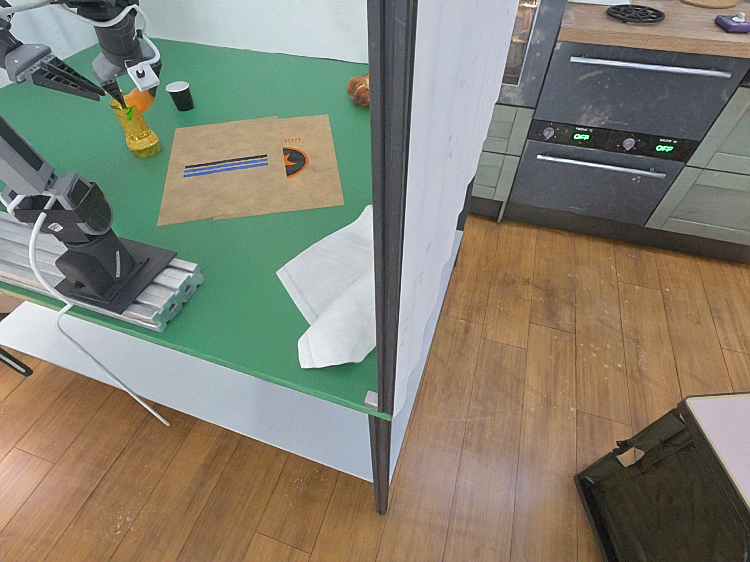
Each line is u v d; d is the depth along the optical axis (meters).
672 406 1.370
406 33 0.178
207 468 1.257
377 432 0.647
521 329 1.585
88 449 1.301
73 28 1.379
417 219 0.276
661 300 1.671
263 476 1.240
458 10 0.232
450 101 0.280
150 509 1.184
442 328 1.593
